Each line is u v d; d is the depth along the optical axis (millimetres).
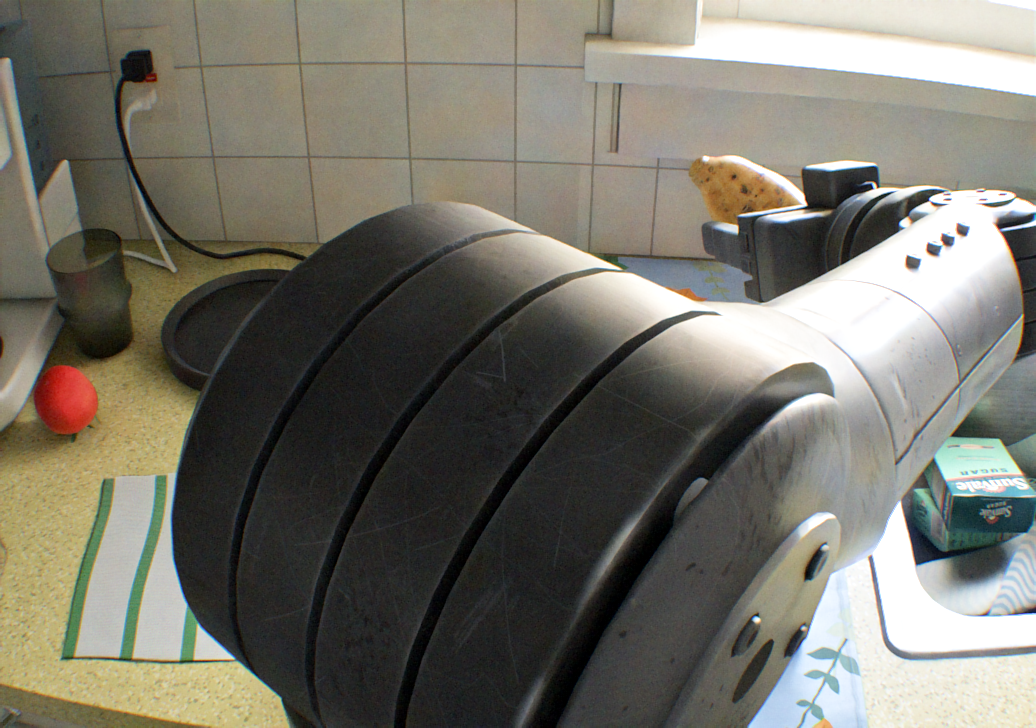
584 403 143
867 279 321
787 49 997
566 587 130
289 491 151
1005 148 1033
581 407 143
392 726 144
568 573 131
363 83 1050
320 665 151
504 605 133
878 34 1050
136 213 1158
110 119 1083
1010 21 1026
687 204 1117
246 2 997
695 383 145
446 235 174
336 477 148
